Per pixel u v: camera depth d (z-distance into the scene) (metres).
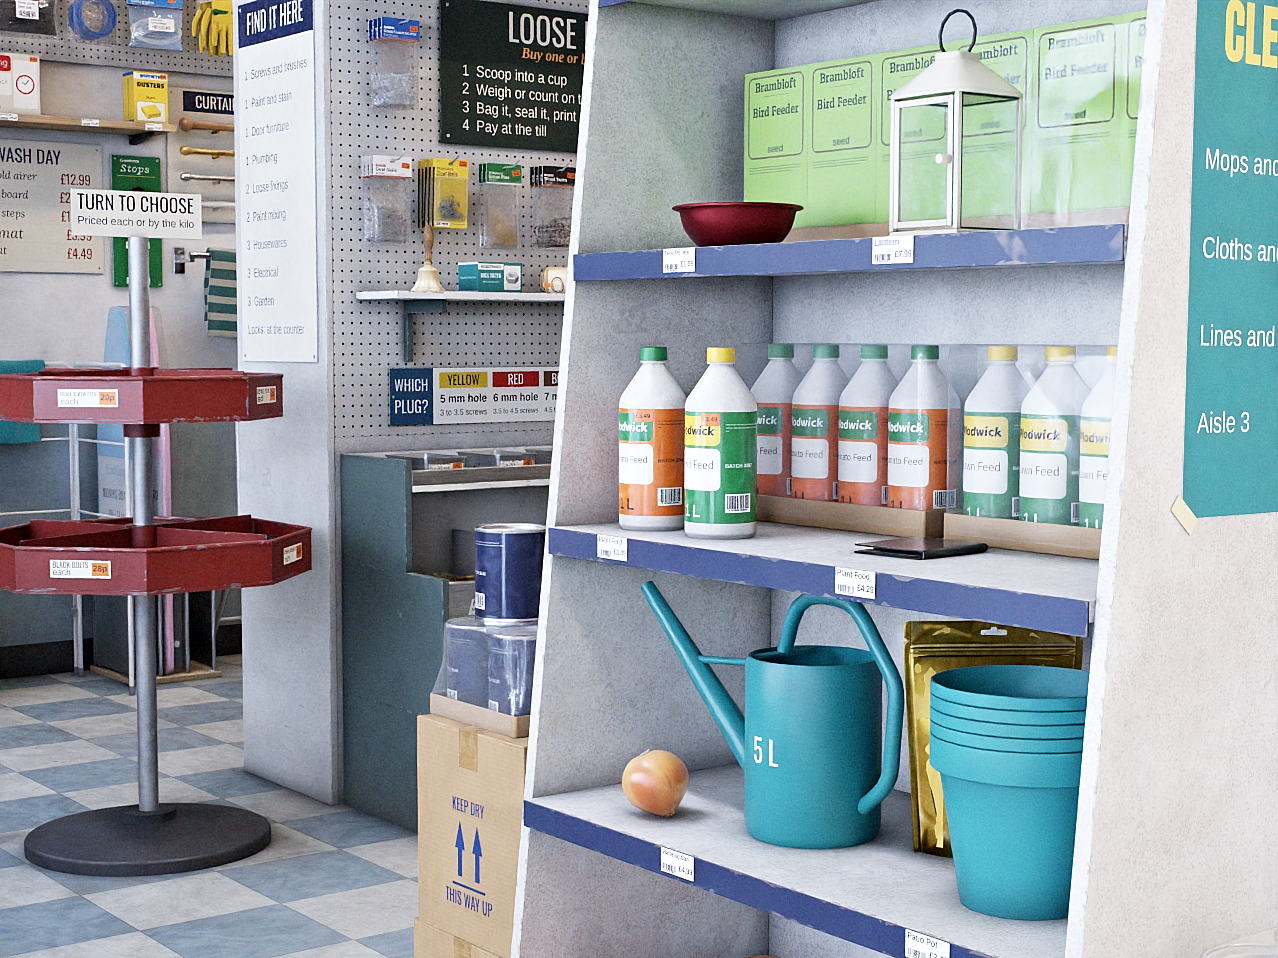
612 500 2.572
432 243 4.670
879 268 2.069
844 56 2.586
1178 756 1.882
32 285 6.495
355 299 4.723
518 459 4.686
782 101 2.549
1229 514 1.906
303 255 4.744
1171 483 1.849
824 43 2.615
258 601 5.034
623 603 2.594
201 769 5.167
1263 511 1.940
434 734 2.773
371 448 4.775
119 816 4.425
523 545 2.789
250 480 5.038
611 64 2.527
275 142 4.832
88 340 6.624
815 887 2.114
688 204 2.360
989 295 2.403
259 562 4.157
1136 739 1.841
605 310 2.546
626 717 2.609
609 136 2.532
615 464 2.571
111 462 6.521
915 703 2.242
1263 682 1.959
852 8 2.570
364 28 4.692
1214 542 1.896
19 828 4.546
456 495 4.913
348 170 4.689
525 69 4.969
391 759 4.589
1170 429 1.843
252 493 5.032
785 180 2.552
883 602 2.031
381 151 4.741
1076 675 2.110
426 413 4.859
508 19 4.929
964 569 2.059
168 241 6.777
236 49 4.987
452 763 2.739
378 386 4.776
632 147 2.556
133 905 3.934
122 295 6.688
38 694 6.242
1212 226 1.861
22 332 6.485
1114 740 1.821
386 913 3.881
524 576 2.793
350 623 4.716
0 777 5.070
